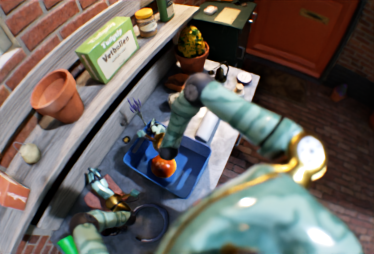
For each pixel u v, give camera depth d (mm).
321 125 1627
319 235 134
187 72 910
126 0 567
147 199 620
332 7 1247
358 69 1460
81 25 477
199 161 684
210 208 187
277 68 2121
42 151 392
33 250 485
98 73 463
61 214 551
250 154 1550
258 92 1929
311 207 160
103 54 451
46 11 352
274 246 154
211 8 1024
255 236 162
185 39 755
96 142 647
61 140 408
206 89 321
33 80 381
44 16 354
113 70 512
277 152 256
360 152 1388
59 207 535
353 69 1505
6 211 291
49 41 402
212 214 177
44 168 365
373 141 1422
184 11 726
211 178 648
